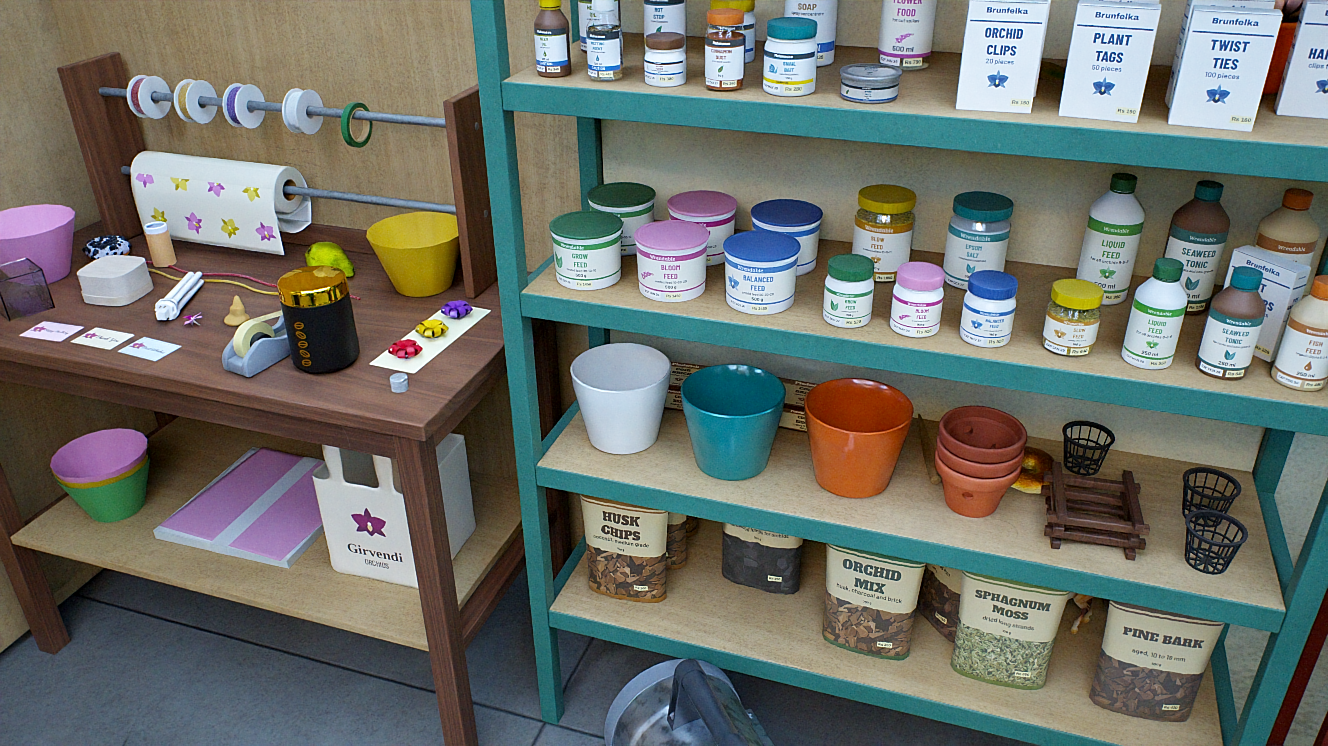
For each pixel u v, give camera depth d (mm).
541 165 1897
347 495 1868
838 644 1812
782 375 1915
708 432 1643
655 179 1811
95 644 2258
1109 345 1423
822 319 1501
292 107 1874
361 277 1985
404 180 2010
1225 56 1170
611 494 1722
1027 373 1383
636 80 1430
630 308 1539
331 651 2232
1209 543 1462
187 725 2061
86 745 2021
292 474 2221
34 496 2223
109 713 2090
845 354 1458
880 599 1731
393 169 2006
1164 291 1318
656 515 1826
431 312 1851
